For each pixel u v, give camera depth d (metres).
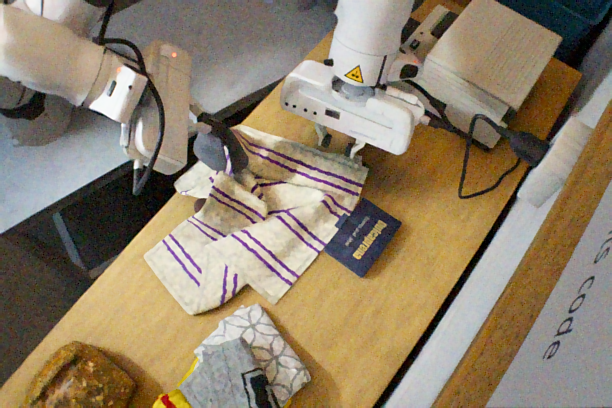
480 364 0.308
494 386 0.250
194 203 0.805
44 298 1.673
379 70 0.633
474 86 0.797
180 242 0.842
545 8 1.487
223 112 1.203
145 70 0.635
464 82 0.803
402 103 0.678
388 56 0.623
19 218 1.075
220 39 1.272
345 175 0.854
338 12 0.626
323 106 0.717
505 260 0.592
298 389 0.739
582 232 0.280
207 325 0.793
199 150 0.801
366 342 0.781
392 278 0.822
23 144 1.147
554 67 0.997
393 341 0.781
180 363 0.769
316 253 0.836
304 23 1.291
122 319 0.797
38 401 0.670
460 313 0.659
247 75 1.224
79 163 1.130
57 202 1.097
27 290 1.684
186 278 0.820
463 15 0.845
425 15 1.053
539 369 0.203
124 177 1.860
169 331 0.789
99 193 1.834
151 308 0.804
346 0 0.590
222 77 1.223
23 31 0.531
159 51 0.700
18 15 0.533
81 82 0.587
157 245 0.843
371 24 0.586
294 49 1.256
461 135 0.918
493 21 0.840
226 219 0.818
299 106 0.733
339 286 0.818
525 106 0.958
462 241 0.847
